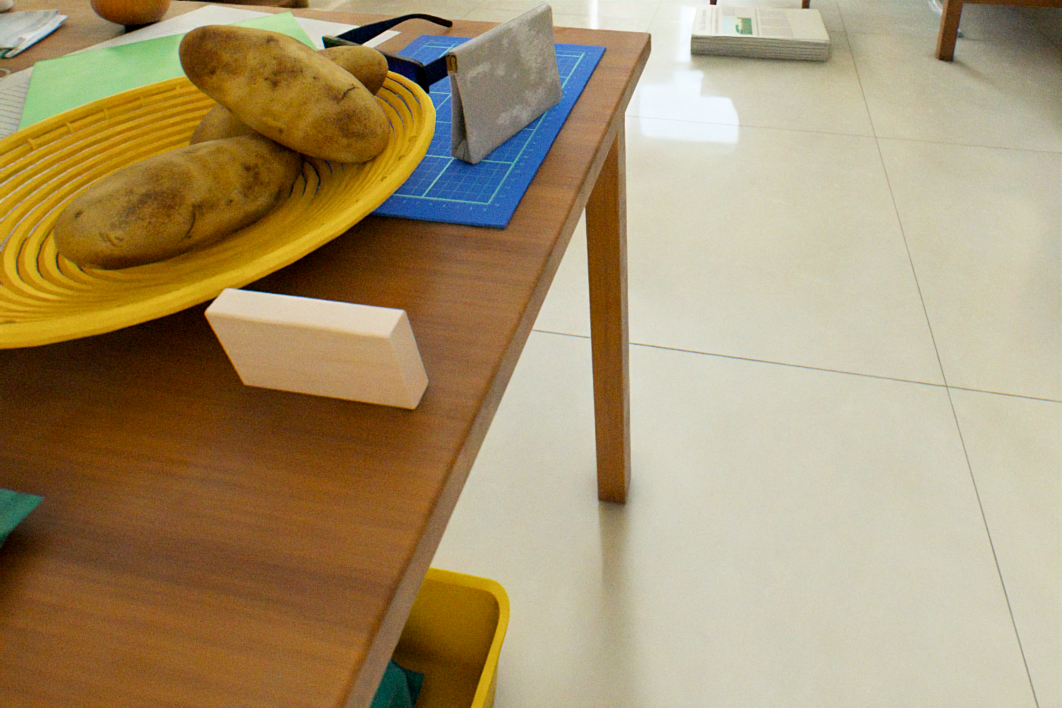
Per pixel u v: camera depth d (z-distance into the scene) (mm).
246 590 239
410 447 290
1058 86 2243
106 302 335
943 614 830
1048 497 965
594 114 573
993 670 778
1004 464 1011
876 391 1129
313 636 227
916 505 954
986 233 1521
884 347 1216
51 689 213
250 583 241
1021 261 1434
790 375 1158
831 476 992
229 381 321
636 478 987
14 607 234
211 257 389
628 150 1841
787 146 1868
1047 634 811
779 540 909
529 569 874
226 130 443
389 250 409
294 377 307
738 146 1866
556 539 908
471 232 425
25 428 297
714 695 756
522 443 1037
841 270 1404
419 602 759
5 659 220
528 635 807
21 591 238
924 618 826
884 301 1322
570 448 1030
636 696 754
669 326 1258
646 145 1867
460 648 767
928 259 1438
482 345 342
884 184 1699
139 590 239
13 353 335
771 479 987
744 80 2266
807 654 791
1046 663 785
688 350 1206
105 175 452
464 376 324
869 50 2522
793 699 753
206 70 394
